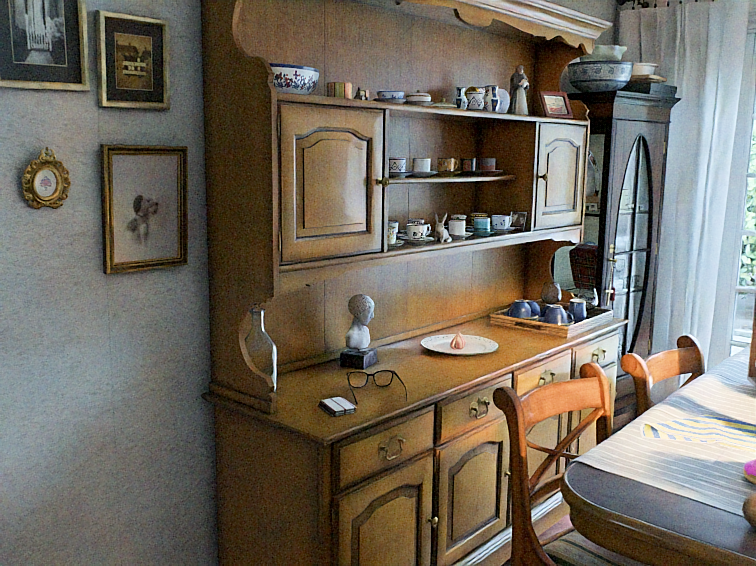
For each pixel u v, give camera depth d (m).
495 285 3.164
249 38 2.036
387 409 1.966
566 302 3.218
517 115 2.636
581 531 1.531
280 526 1.957
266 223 1.852
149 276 1.917
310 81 1.947
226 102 1.898
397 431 1.994
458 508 2.279
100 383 1.849
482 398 2.305
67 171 1.697
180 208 1.938
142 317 1.916
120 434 1.909
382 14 2.427
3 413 1.677
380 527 1.991
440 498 2.194
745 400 2.108
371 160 2.084
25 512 1.744
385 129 2.112
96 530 1.891
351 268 2.079
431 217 2.763
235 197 1.921
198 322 2.051
